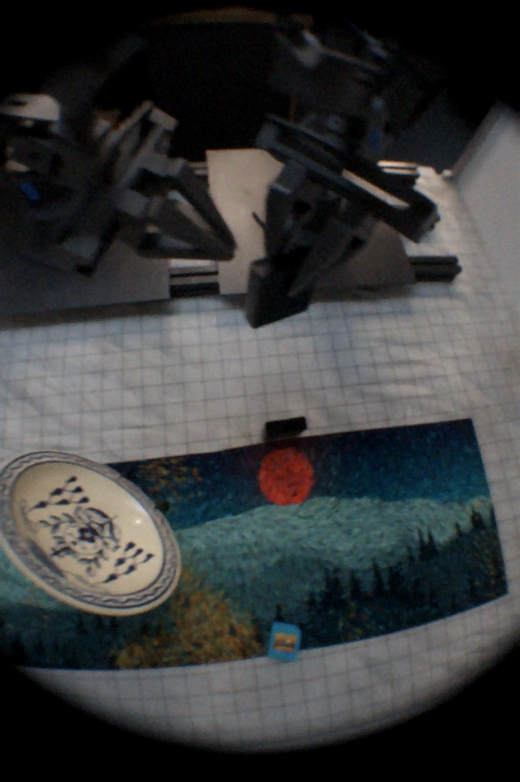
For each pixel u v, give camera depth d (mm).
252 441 549
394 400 588
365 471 545
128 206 214
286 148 240
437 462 557
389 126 209
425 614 478
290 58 139
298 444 551
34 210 516
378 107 184
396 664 453
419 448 562
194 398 565
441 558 507
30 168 214
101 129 192
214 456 536
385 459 553
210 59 1007
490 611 482
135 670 430
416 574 497
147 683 425
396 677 446
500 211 665
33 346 575
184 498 513
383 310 645
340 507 524
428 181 776
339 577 491
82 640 437
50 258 571
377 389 592
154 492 513
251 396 573
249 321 307
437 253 702
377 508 527
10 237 592
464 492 543
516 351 639
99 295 563
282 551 498
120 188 215
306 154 516
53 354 573
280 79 148
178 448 537
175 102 1149
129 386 564
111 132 199
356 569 496
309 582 486
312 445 552
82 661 426
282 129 241
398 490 538
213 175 667
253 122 1266
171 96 1124
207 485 522
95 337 588
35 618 439
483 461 563
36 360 567
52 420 537
